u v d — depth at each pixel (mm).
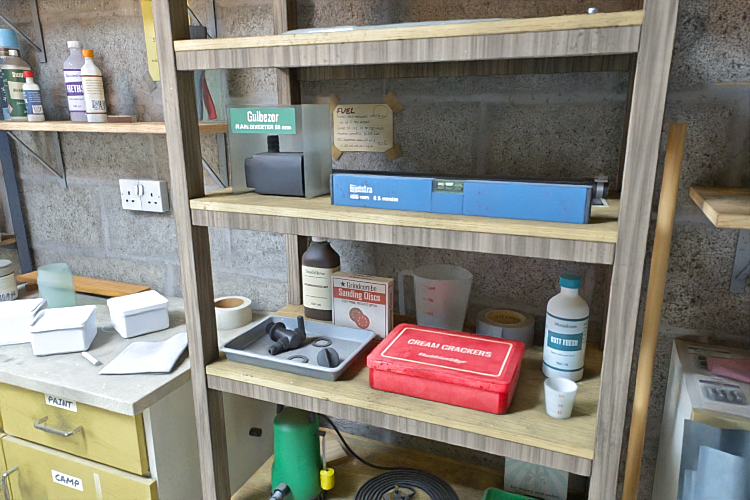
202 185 978
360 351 1057
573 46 663
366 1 1174
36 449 1211
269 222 897
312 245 1227
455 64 1087
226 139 1397
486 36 698
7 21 1467
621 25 639
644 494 1199
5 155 1674
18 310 1291
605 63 986
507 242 752
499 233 753
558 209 745
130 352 1220
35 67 1593
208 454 1084
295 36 800
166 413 1113
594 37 652
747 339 1047
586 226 723
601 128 1057
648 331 911
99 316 1448
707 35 958
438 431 869
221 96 1372
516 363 911
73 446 1160
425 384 899
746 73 950
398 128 1214
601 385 747
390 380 924
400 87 1191
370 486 1227
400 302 1317
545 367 984
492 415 863
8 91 1453
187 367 1159
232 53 847
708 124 989
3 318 1264
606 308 1064
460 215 801
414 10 1140
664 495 1029
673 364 1067
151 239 1582
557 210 746
